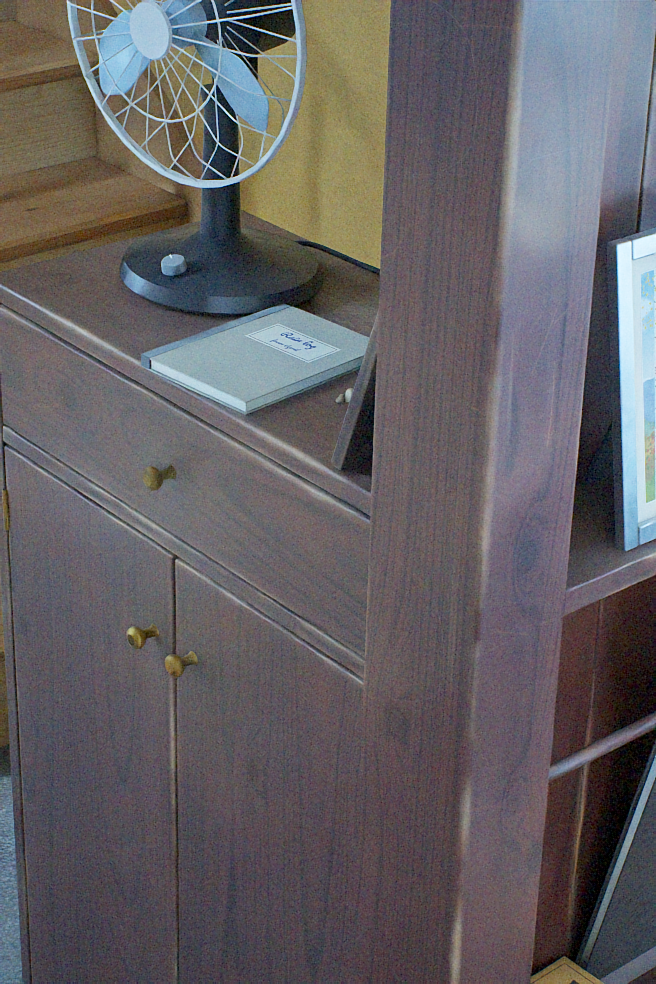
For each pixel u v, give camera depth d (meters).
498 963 1.624
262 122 1.787
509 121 1.283
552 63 1.283
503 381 1.366
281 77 3.297
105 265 1.990
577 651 1.746
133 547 1.888
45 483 1.983
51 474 1.974
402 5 1.327
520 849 1.584
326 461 1.635
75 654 2.034
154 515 1.844
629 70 1.515
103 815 2.085
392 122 1.367
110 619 1.960
